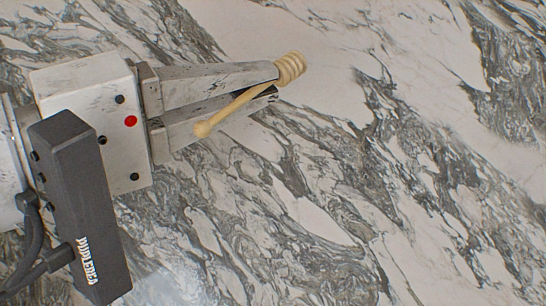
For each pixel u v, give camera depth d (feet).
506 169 2.314
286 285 2.249
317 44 2.418
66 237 1.217
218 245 2.281
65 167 1.075
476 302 2.224
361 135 2.348
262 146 2.347
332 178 2.319
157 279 2.261
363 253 2.266
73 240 1.190
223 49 2.421
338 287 2.245
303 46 2.418
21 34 2.452
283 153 2.340
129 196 2.320
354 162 2.329
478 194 2.298
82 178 1.112
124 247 2.285
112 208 1.194
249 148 2.346
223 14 2.449
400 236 2.275
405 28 2.425
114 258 1.255
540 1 2.439
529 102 2.361
